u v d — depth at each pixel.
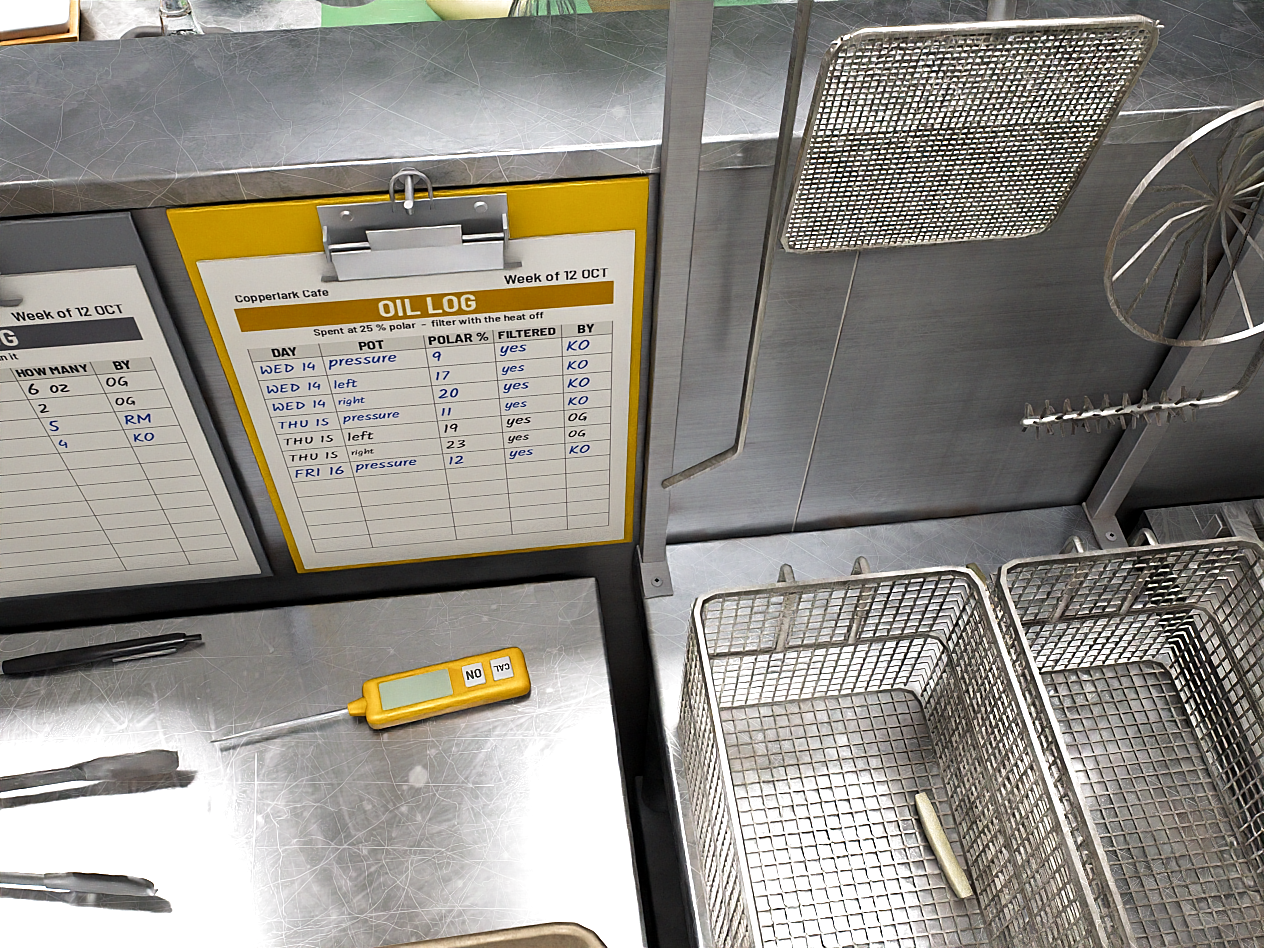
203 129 0.571
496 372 0.681
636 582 0.856
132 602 0.839
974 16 0.644
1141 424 0.797
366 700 0.755
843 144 0.505
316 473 0.733
